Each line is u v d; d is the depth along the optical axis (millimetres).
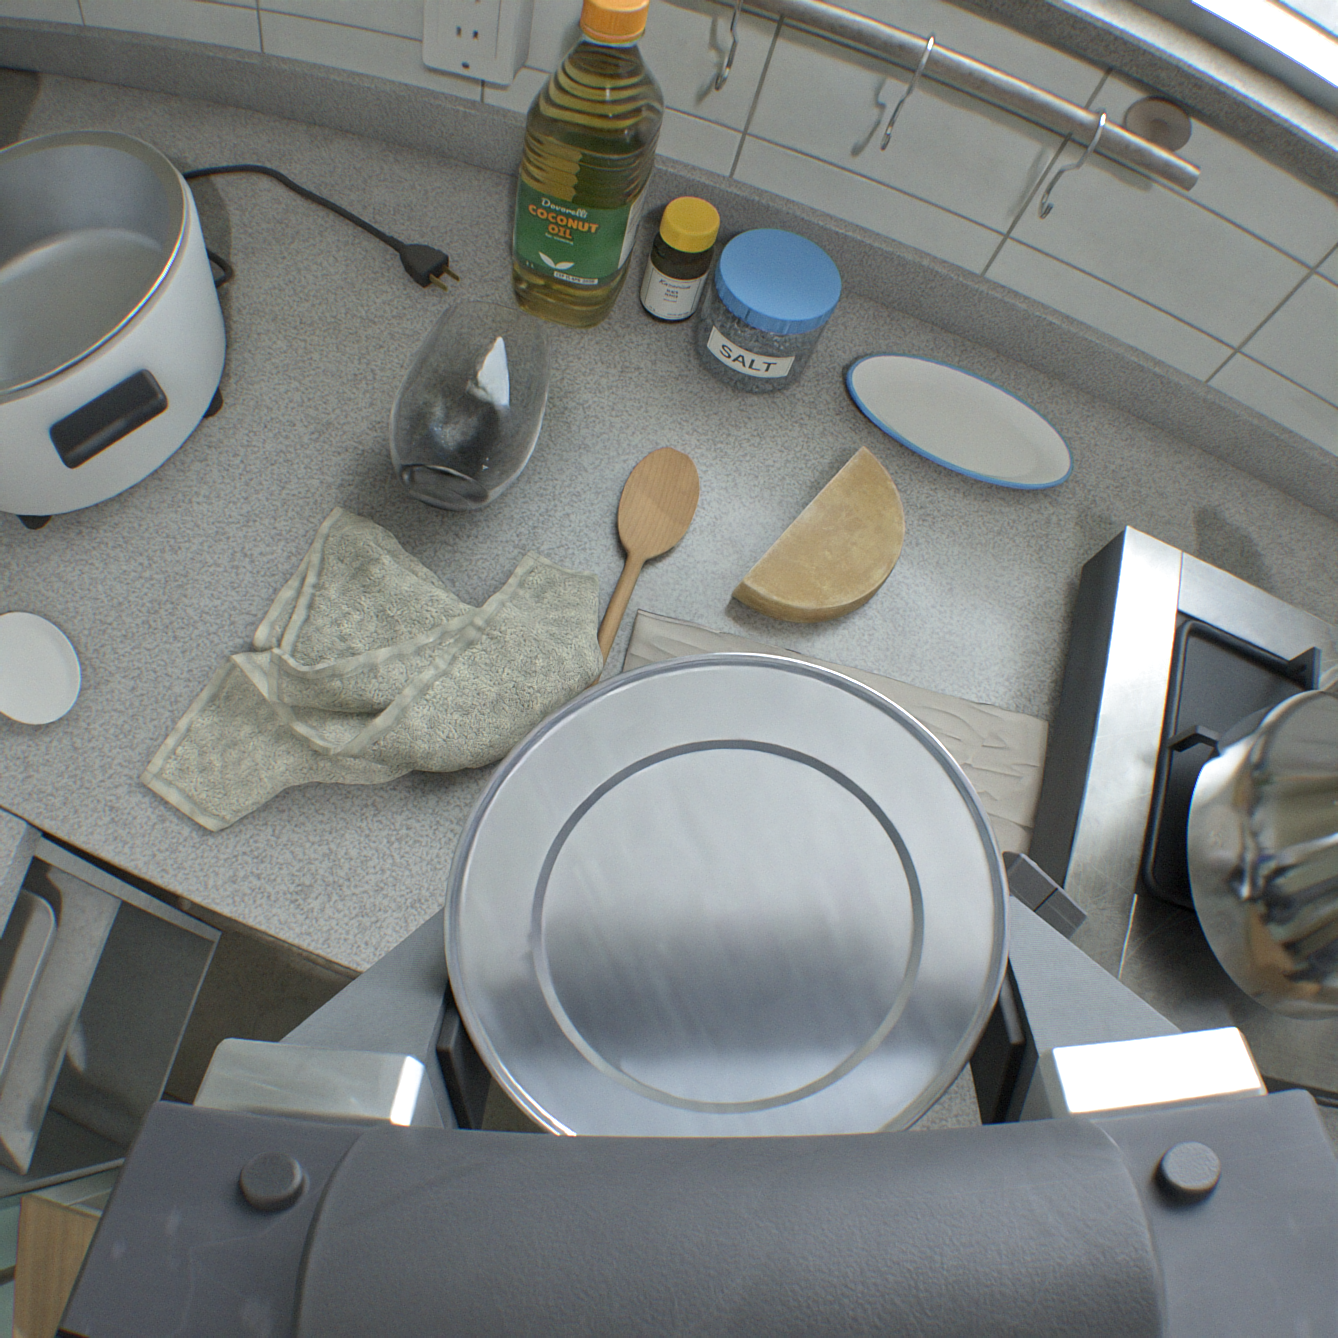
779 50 633
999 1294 59
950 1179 68
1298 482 809
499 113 742
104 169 584
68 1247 596
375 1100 105
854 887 127
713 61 657
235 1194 84
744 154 729
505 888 127
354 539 640
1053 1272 59
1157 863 606
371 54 719
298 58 736
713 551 708
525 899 127
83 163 578
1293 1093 88
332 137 785
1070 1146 70
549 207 638
